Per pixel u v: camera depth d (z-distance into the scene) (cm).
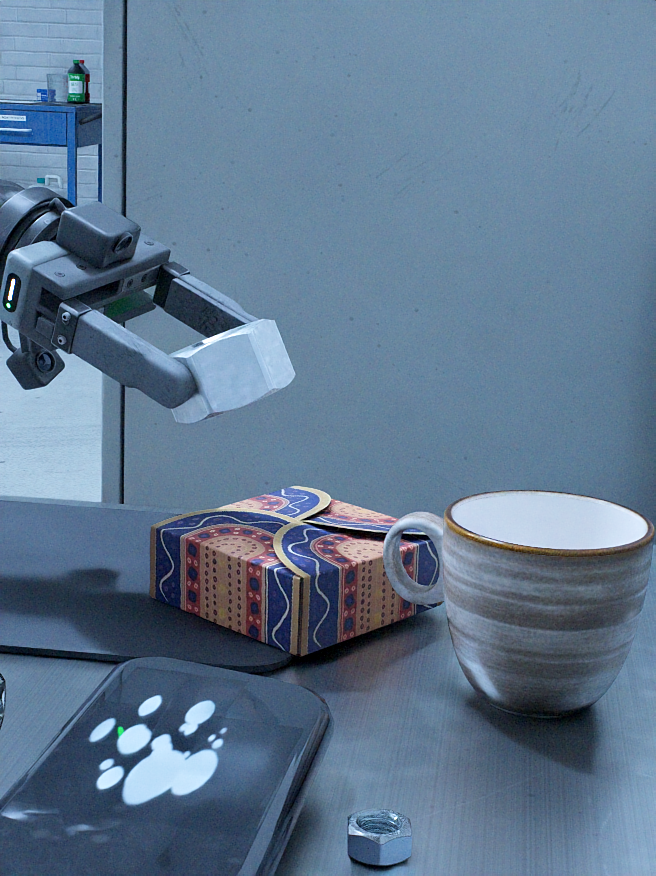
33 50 931.3
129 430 120.6
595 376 114.7
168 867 42.8
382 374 116.8
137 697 54.0
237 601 67.2
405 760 56.6
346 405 117.7
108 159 115.9
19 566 75.1
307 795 49.4
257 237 115.6
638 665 66.6
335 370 117.2
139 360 64.6
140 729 51.3
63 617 68.6
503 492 64.6
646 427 115.1
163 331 118.3
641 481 116.1
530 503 64.9
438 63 110.8
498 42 109.9
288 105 112.9
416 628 69.9
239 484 120.4
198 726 51.9
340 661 65.7
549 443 116.3
